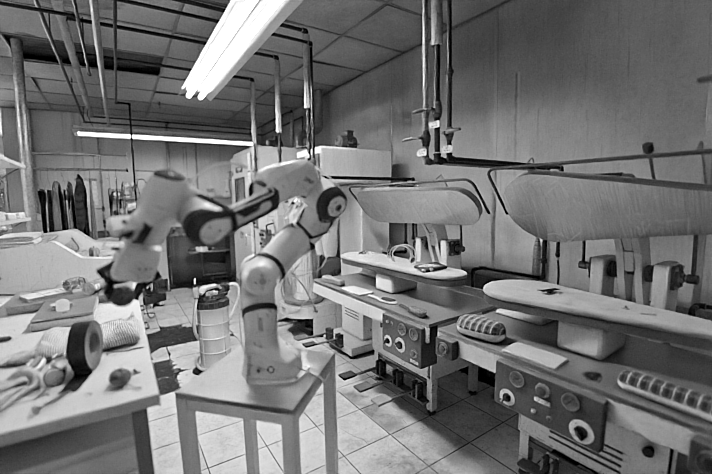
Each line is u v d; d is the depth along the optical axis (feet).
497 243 8.881
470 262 9.620
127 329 4.282
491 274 8.744
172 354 11.021
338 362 10.385
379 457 6.472
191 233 2.754
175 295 18.092
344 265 11.563
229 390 3.545
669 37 5.741
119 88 13.809
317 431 7.252
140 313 5.580
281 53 10.933
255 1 5.626
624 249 5.296
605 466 4.728
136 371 3.605
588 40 6.785
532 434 5.635
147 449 3.248
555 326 5.635
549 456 5.493
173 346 11.702
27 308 5.628
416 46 10.585
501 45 8.341
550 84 7.479
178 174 2.830
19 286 6.915
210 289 9.668
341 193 3.624
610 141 6.636
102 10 7.989
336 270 13.058
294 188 3.400
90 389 3.269
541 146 7.760
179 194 2.794
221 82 9.768
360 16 8.742
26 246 6.930
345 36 9.865
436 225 8.511
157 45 10.040
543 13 7.454
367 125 12.983
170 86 13.594
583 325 4.415
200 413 7.895
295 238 3.779
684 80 5.637
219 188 21.029
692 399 3.178
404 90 11.229
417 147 10.953
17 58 9.080
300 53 10.937
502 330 4.997
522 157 8.152
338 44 10.344
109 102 15.550
